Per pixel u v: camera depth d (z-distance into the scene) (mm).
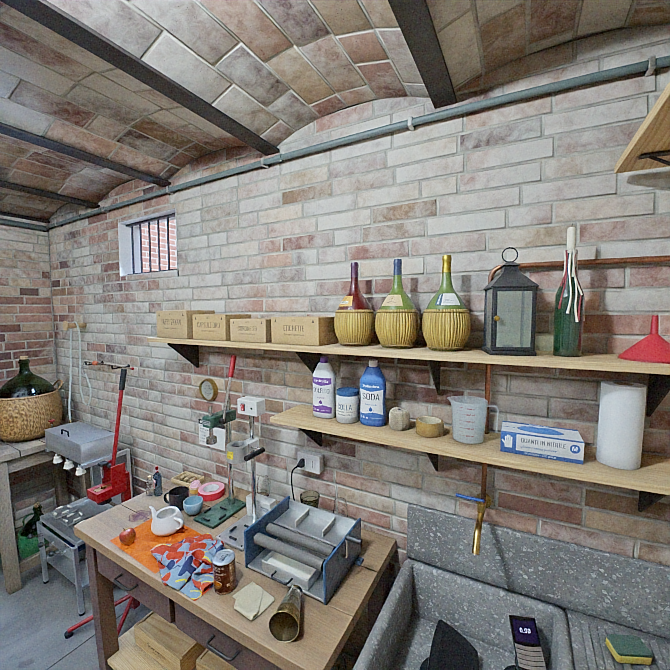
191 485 1748
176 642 1501
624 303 992
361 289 1402
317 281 1505
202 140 1632
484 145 1146
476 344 1204
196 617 1121
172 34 947
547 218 1073
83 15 827
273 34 995
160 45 965
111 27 876
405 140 1274
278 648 923
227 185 1719
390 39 961
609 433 906
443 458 1286
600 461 933
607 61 966
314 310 1519
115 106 1336
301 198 1513
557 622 1032
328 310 1484
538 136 1070
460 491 1262
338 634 966
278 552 1175
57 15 784
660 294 950
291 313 1583
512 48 1024
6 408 2189
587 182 1015
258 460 1740
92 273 2405
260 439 1723
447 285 1103
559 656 926
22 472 2588
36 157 1747
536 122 1068
